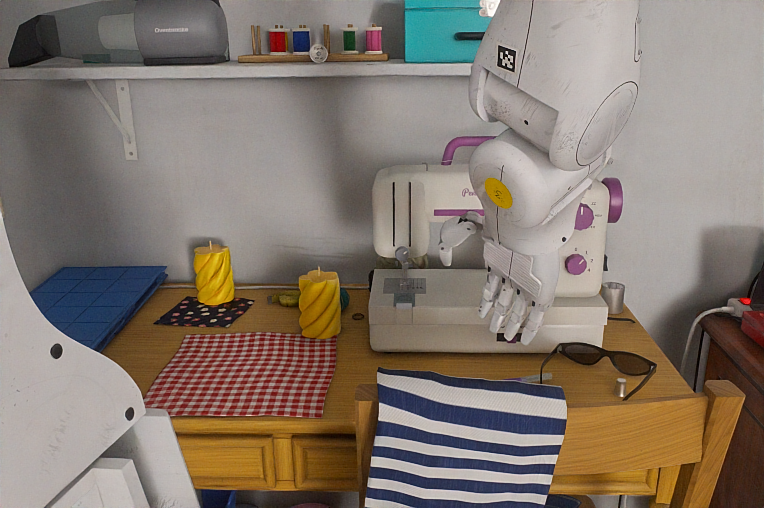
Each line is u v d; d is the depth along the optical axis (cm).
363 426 63.5
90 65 113.4
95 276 133.4
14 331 24.1
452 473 62.3
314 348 107.3
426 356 104.9
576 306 100.9
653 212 131.9
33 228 137.6
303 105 127.7
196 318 119.7
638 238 133.7
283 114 128.4
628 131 127.1
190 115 129.1
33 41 108.2
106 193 134.7
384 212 100.3
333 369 100.9
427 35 104.3
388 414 60.3
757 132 126.3
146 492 32.4
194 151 131.3
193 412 89.5
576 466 63.9
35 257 139.6
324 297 108.8
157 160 132.1
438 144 129.2
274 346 108.4
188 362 103.5
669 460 65.1
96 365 28.1
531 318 68.7
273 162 131.4
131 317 119.5
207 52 107.7
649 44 122.0
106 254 138.8
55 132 131.1
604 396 92.8
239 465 91.7
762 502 113.7
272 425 87.8
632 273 136.0
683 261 134.8
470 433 61.1
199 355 105.9
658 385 95.5
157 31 104.9
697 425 64.4
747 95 124.2
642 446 64.0
